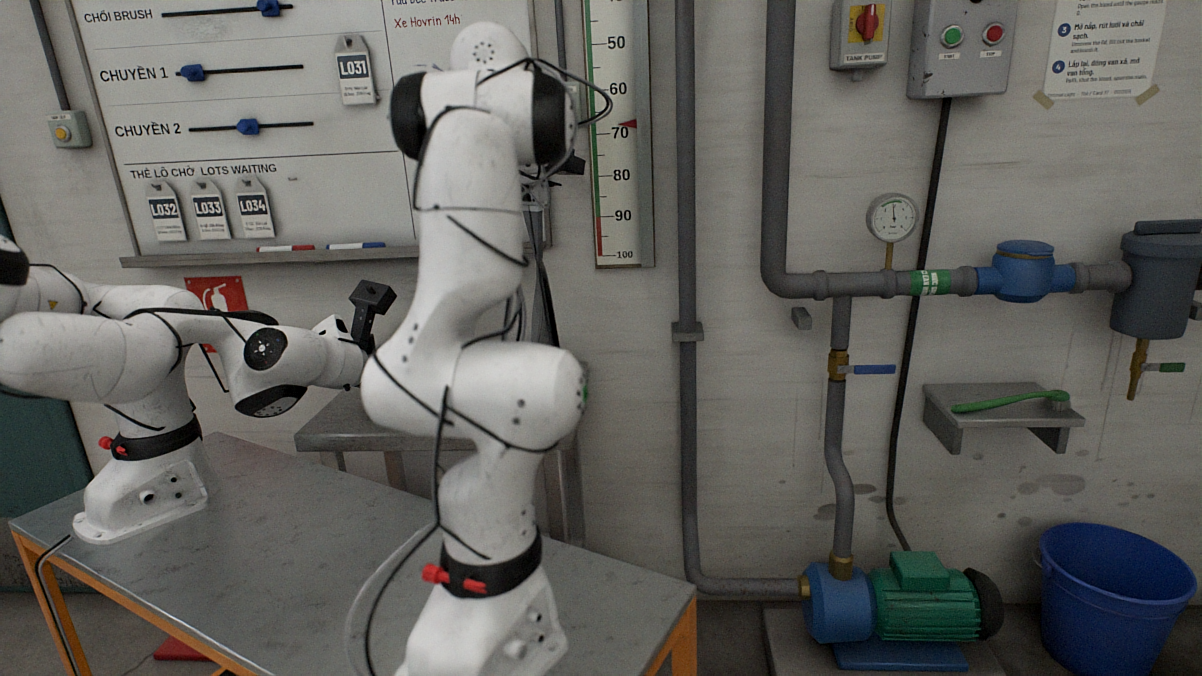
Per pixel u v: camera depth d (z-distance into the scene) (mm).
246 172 1566
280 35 1462
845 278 1428
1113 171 1439
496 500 745
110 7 1469
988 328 1570
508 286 726
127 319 917
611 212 1531
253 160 1555
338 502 1173
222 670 1527
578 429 1675
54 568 2009
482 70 816
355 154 1533
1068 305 1539
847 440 1688
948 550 1769
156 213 1599
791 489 1745
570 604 903
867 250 1532
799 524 1777
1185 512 1684
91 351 822
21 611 1977
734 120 1463
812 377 1641
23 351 771
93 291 1076
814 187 1496
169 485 1155
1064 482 1682
